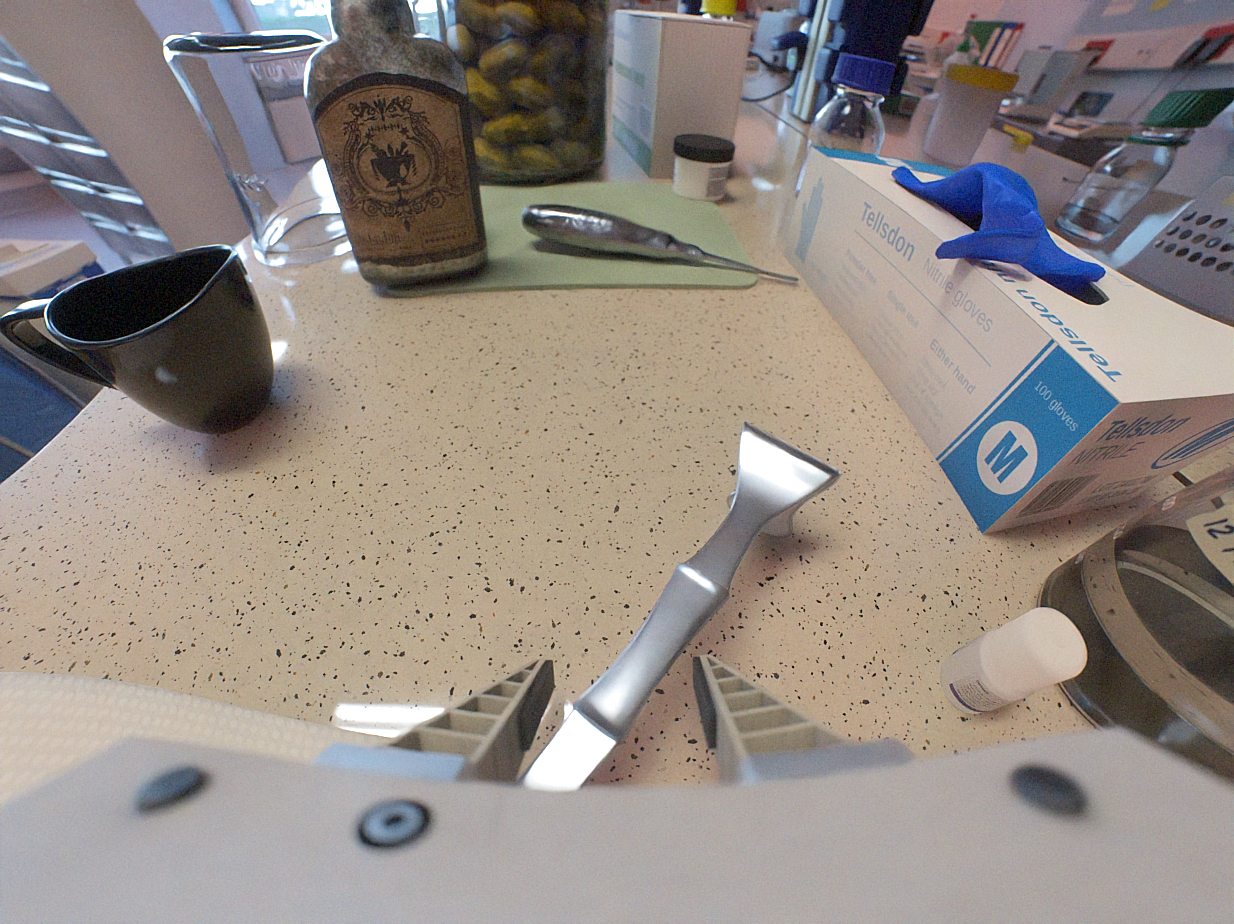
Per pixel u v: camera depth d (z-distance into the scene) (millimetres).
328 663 146
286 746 127
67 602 149
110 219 1727
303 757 125
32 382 984
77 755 118
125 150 1416
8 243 1010
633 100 446
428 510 188
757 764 62
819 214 289
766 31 1395
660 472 206
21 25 1201
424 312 279
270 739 127
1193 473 221
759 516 147
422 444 211
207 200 1730
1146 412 131
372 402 227
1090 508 199
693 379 246
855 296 267
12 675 132
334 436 212
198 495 186
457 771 62
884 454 218
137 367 149
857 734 138
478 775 69
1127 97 1973
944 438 210
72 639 140
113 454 199
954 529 191
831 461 214
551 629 160
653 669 114
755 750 75
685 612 124
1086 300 215
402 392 232
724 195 427
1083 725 135
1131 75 1962
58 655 137
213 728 127
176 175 1580
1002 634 125
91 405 221
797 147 586
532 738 97
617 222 302
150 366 151
